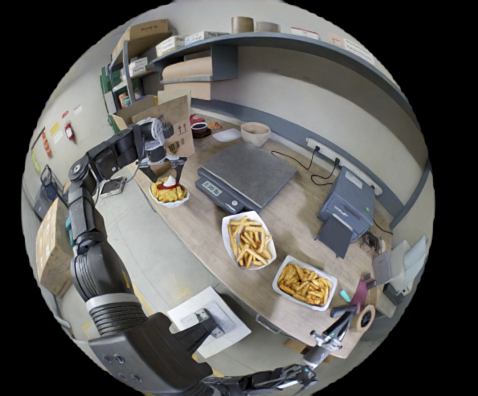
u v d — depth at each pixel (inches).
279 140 34.34
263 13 8.76
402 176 12.71
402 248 12.88
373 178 19.02
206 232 20.46
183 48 17.72
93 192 9.88
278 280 15.45
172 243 56.66
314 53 11.50
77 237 6.04
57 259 27.79
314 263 17.02
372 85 8.65
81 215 6.62
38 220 39.38
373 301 10.03
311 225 20.52
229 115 38.33
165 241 57.11
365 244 16.10
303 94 22.05
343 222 17.19
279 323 12.83
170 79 29.39
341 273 15.47
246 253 17.36
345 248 15.14
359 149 19.91
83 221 6.53
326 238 16.32
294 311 13.53
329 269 16.18
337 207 16.95
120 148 10.82
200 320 23.94
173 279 48.00
